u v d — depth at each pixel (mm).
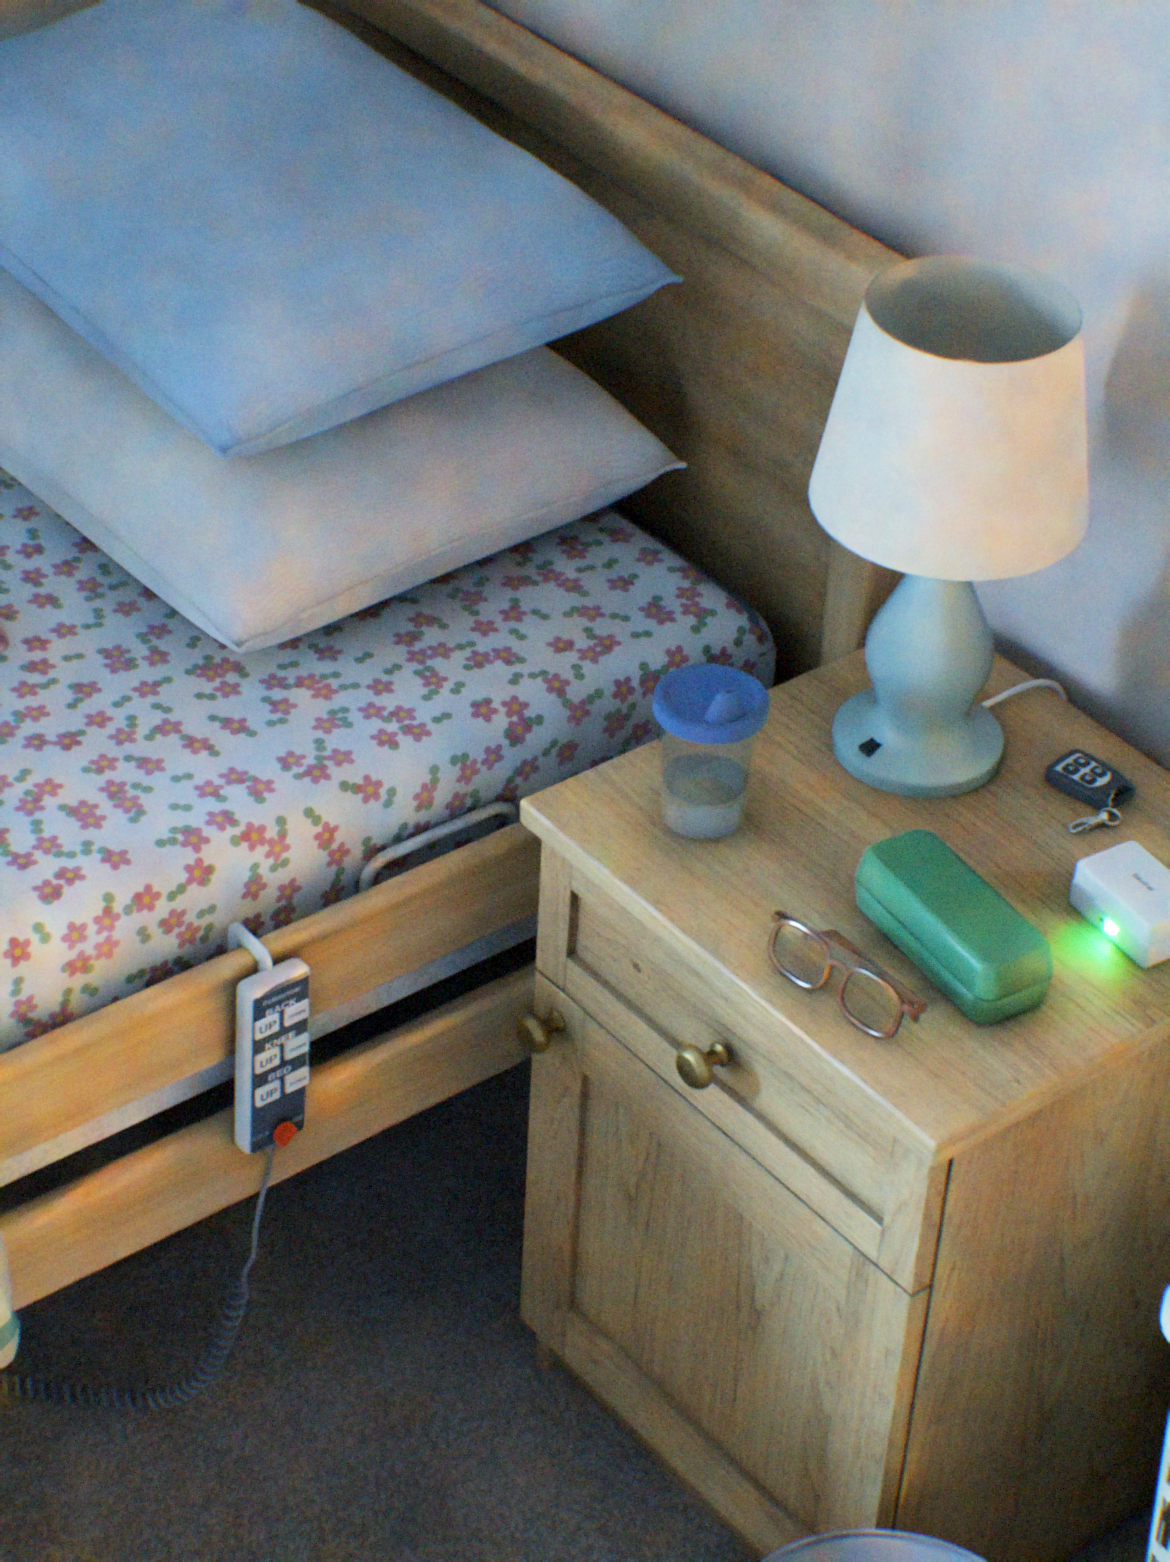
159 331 2559
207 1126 2606
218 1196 2643
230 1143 2618
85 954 2491
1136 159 2434
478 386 2746
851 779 2561
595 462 2771
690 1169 2563
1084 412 2394
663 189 2761
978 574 2382
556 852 2535
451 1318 2954
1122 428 2549
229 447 2501
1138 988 2387
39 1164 2543
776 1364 2566
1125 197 2457
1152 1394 2701
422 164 2653
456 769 2647
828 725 2613
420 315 2576
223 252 2577
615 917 2502
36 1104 2457
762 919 2429
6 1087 2427
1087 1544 2775
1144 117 2412
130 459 2682
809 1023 2345
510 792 2701
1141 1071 2406
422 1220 3045
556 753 2711
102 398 2718
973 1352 2468
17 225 2704
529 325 2623
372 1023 3247
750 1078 2448
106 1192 2557
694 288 2797
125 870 2500
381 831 2628
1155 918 2388
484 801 2688
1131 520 2579
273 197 2616
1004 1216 2390
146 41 2808
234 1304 2740
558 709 2693
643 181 2779
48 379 2754
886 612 2516
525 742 2681
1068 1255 2483
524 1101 3172
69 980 2494
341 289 2563
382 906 2587
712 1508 2782
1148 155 2423
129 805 2554
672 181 2748
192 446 2668
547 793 2533
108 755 2599
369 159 2656
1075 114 2467
